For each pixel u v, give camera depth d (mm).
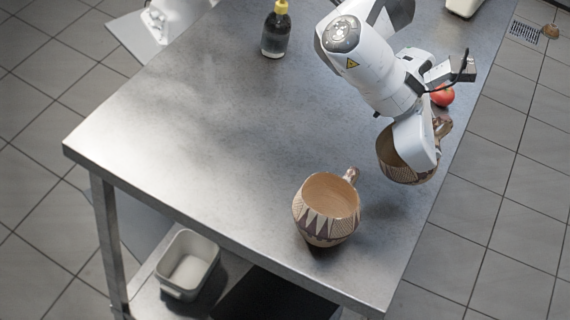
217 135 1257
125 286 1519
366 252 1145
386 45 1003
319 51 1052
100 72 2529
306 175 1245
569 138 3057
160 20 1592
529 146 2930
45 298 1718
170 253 1670
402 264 1146
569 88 3385
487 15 1898
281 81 1431
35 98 2308
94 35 2687
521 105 3150
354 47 955
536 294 2293
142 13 1679
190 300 1629
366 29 967
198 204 1118
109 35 2715
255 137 1282
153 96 1284
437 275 2250
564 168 2880
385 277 1115
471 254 2364
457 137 1450
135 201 2101
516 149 2890
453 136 1449
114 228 1339
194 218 1093
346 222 1054
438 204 2513
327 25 991
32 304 1684
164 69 1354
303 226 1056
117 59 2616
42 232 1889
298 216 1060
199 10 1582
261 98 1372
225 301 1683
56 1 2785
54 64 2479
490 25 1859
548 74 3430
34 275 1761
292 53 1516
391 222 1215
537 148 2935
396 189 1282
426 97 1172
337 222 1044
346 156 1313
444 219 2462
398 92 1029
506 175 2742
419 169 1084
